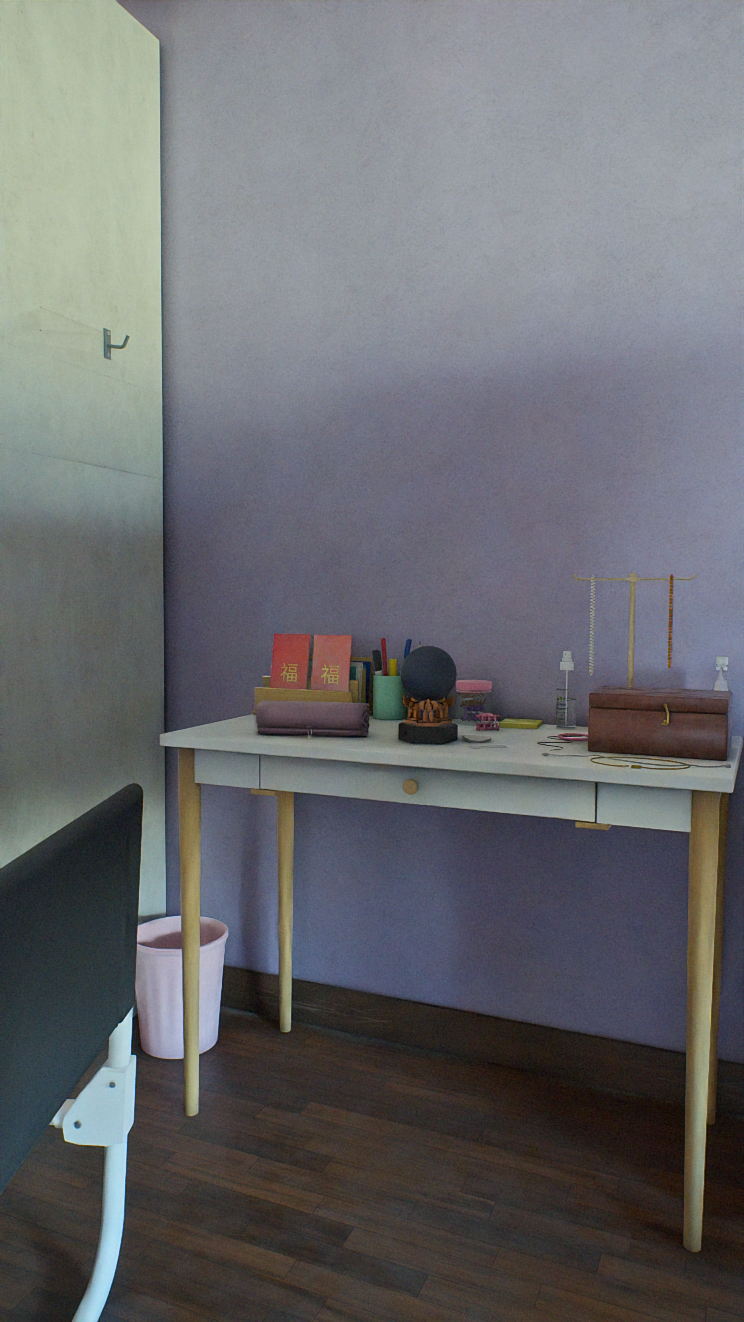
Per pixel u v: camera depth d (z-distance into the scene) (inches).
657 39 69.10
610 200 71.04
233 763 66.85
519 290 74.17
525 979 77.05
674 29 68.59
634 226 70.45
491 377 75.46
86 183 77.20
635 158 70.16
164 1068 76.96
